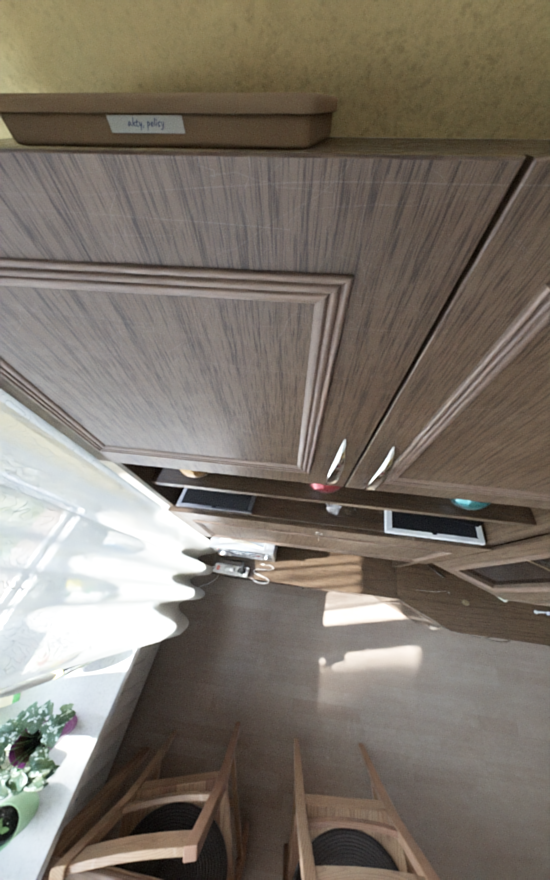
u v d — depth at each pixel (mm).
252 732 1373
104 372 282
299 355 230
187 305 202
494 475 373
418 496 646
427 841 1170
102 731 833
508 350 197
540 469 344
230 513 816
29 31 287
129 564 785
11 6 275
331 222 147
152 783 1020
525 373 218
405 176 128
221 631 1635
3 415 674
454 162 122
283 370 248
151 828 920
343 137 314
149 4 265
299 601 1735
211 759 1316
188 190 142
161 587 861
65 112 221
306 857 733
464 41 261
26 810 697
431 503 635
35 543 482
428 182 128
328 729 1380
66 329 237
